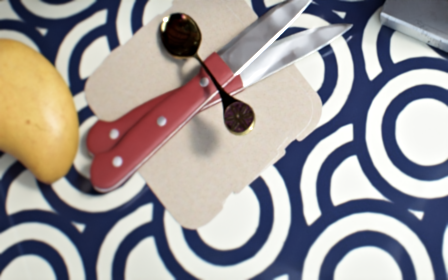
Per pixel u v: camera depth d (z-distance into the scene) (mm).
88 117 666
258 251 615
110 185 618
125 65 686
